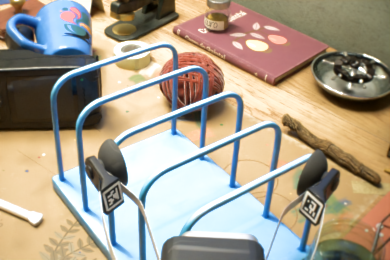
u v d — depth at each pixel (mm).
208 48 945
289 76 896
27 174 713
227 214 640
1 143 759
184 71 622
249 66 895
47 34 851
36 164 728
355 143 770
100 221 629
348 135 783
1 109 762
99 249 620
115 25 1008
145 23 1015
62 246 622
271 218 635
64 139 769
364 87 818
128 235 613
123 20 960
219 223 629
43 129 785
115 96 584
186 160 508
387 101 849
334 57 912
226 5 948
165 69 798
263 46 942
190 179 684
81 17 883
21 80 742
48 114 769
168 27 1018
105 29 997
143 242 531
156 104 834
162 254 299
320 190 441
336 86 872
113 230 591
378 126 800
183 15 1055
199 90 776
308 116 817
